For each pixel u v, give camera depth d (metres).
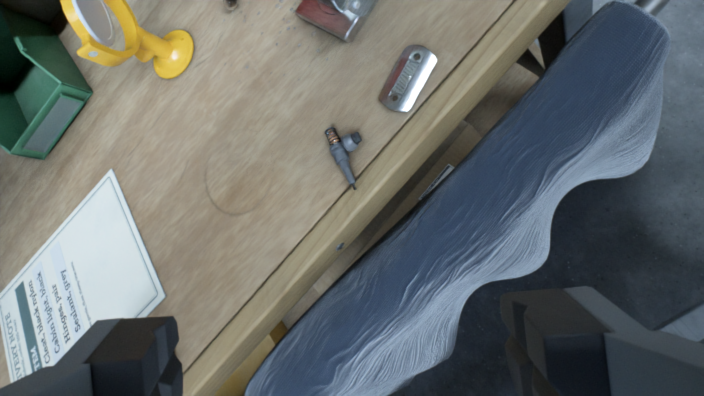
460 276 0.351
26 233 0.528
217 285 0.375
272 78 0.410
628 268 0.902
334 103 0.370
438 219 0.339
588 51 0.322
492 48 0.318
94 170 0.499
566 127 0.322
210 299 0.374
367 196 0.332
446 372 1.006
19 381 0.070
